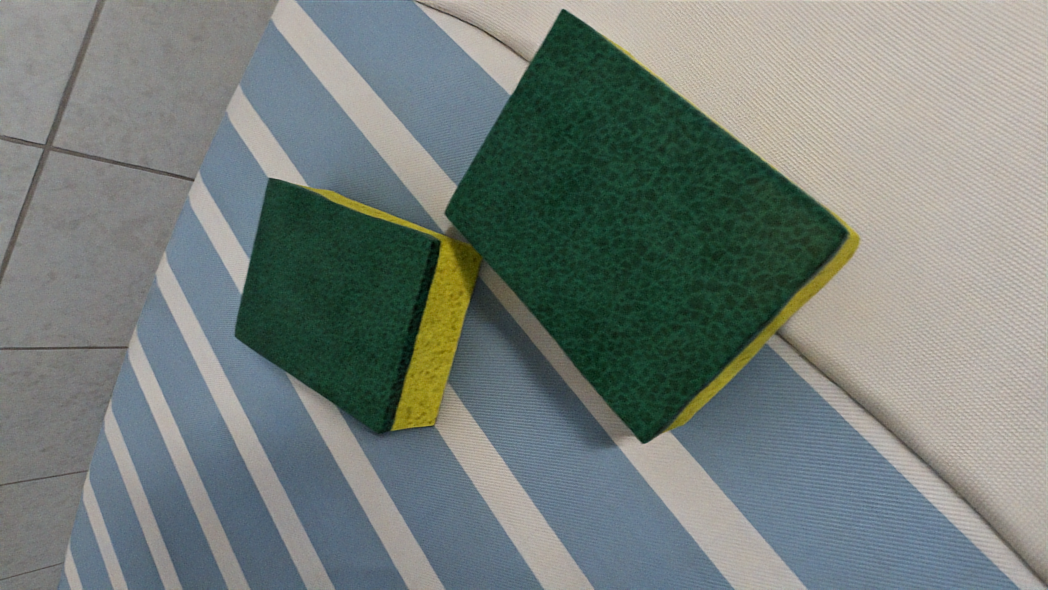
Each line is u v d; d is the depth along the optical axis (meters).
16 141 0.289
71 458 0.468
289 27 0.228
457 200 0.149
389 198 0.196
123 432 0.293
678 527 0.141
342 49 0.211
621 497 0.149
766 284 0.105
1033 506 0.105
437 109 0.185
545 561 0.160
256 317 0.195
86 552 0.312
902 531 0.116
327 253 0.176
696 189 0.112
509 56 0.171
